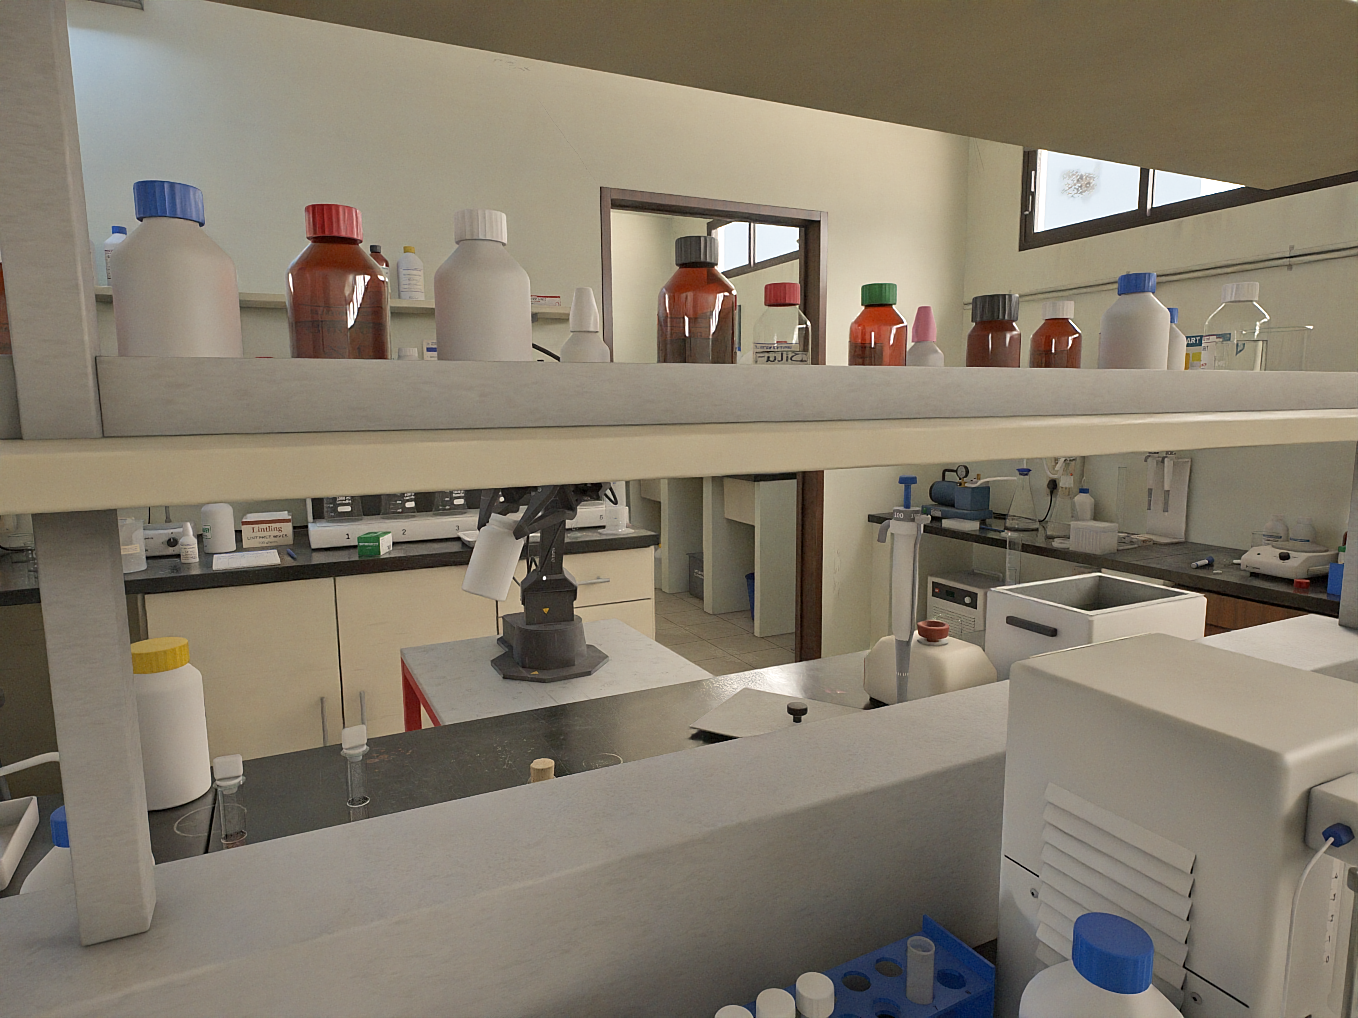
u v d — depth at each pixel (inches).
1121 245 120.22
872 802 22.75
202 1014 15.75
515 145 110.46
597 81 114.35
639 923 19.86
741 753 25.00
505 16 21.97
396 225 105.08
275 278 99.76
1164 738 16.60
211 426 16.58
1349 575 37.73
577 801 22.09
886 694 44.71
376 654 84.22
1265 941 15.14
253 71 96.28
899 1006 19.31
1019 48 24.30
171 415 16.26
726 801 22.01
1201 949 16.20
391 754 39.83
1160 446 20.31
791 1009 17.29
